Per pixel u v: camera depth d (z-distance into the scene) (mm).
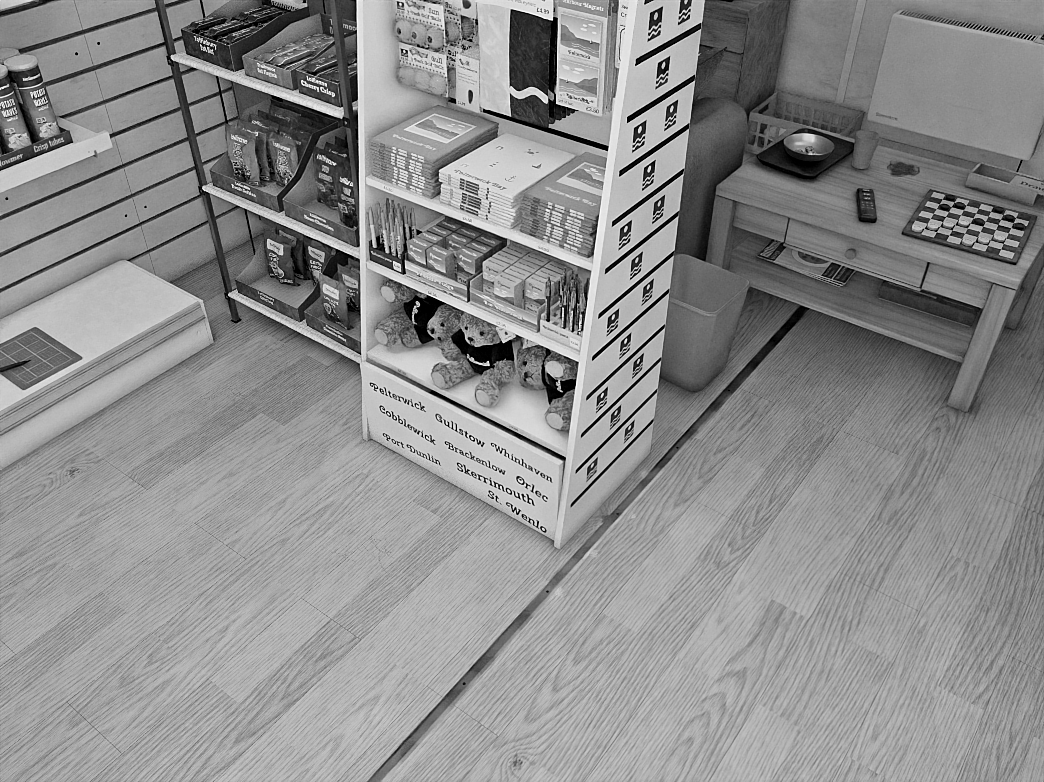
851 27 3659
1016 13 3293
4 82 2238
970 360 2520
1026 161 3525
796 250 2973
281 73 2213
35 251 2705
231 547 2240
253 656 2005
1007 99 3358
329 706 1912
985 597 2121
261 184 2634
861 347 2846
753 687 1944
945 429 2559
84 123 2674
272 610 2097
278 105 2689
